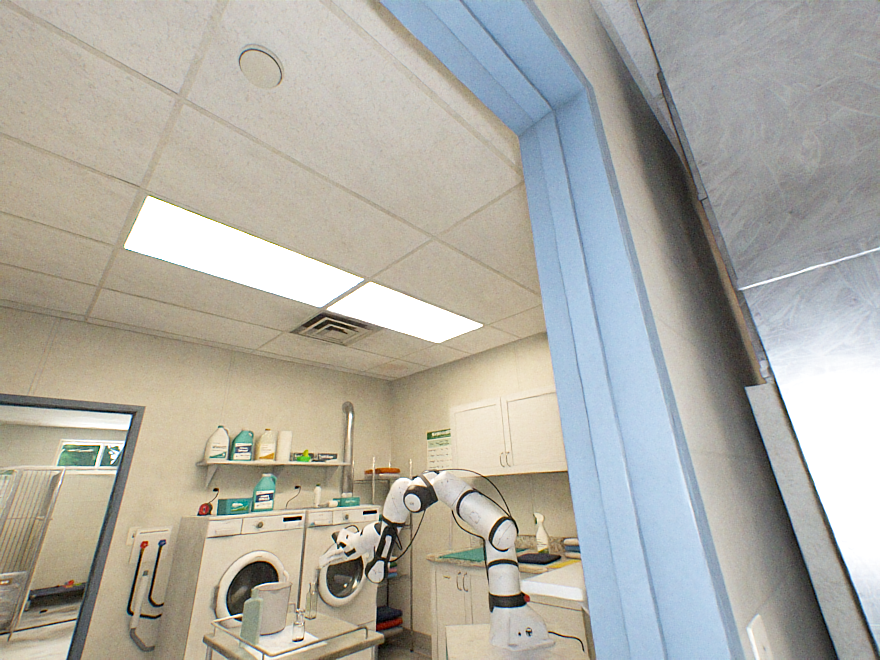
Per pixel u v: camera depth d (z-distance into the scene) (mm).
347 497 3578
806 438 615
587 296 582
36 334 2830
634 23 1200
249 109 1417
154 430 3142
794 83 747
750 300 710
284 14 1143
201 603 2487
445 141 1577
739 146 786
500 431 3263
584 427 550
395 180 1765
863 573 544
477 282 2672
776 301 684
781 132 742
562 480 3124
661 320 644
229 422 3540
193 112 1421
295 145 1569
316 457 3894
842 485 577
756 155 761
